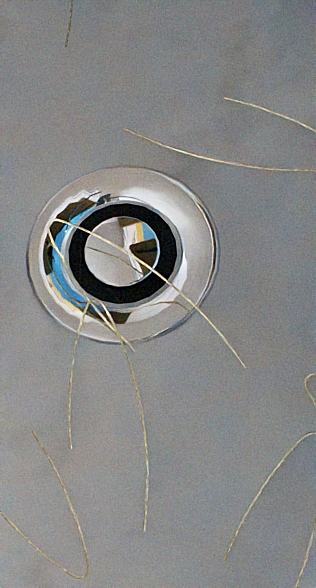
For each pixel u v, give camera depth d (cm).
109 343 51.8
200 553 49.2
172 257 52.6
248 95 54.5
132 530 49.6
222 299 52.1
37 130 54.7
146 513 49.5
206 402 50.9
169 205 53.2
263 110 54.3
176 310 51.9
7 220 53.6
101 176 53.7
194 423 50.7
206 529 49.5
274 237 52.7
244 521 49.5
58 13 56.2
